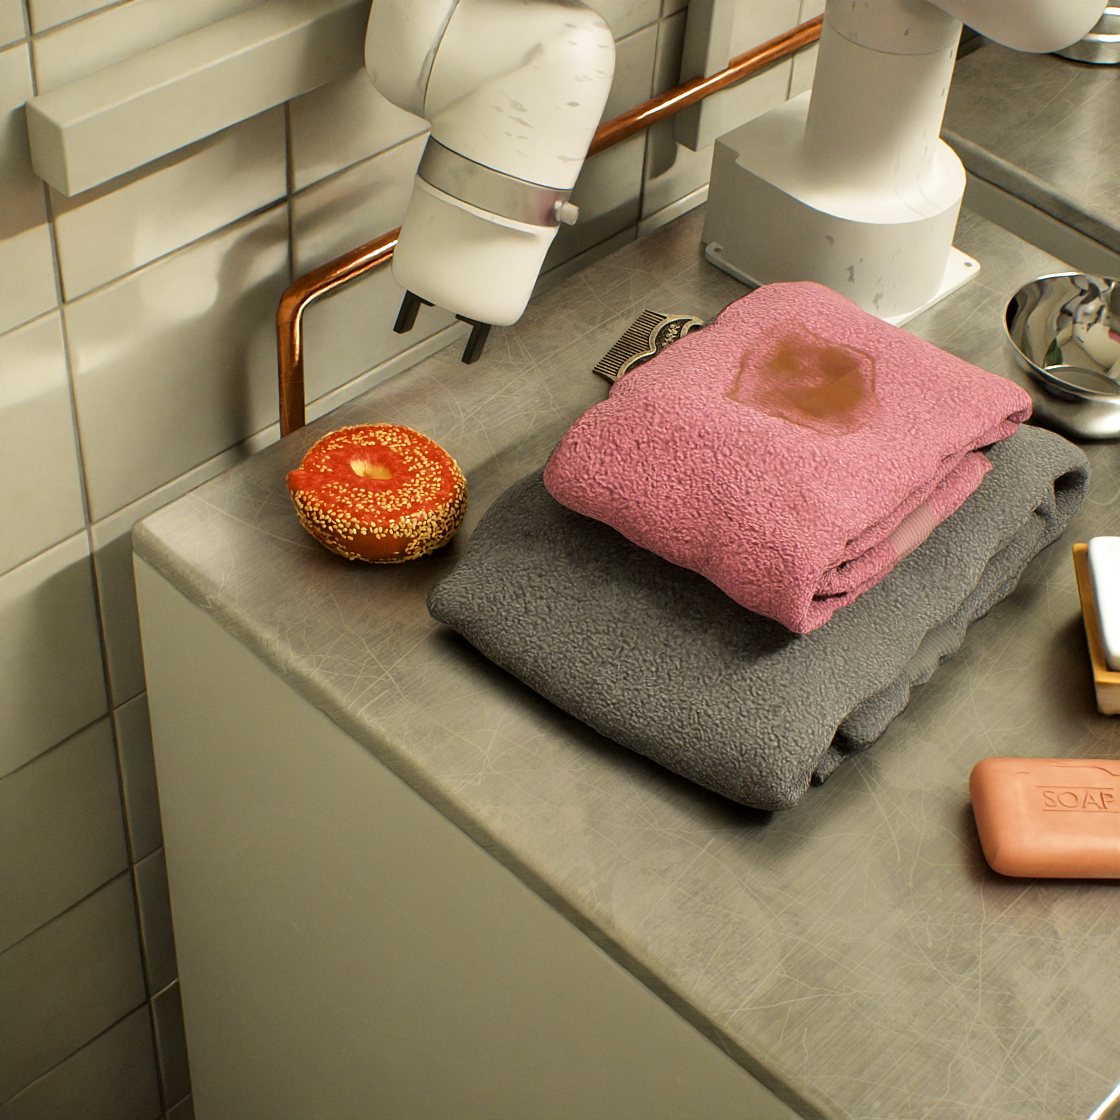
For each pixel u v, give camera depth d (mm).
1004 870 951
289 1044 1283
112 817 1324
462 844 989
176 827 1247
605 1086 1001
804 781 974
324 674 1024
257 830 1159
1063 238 1403
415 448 1100
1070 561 1125
